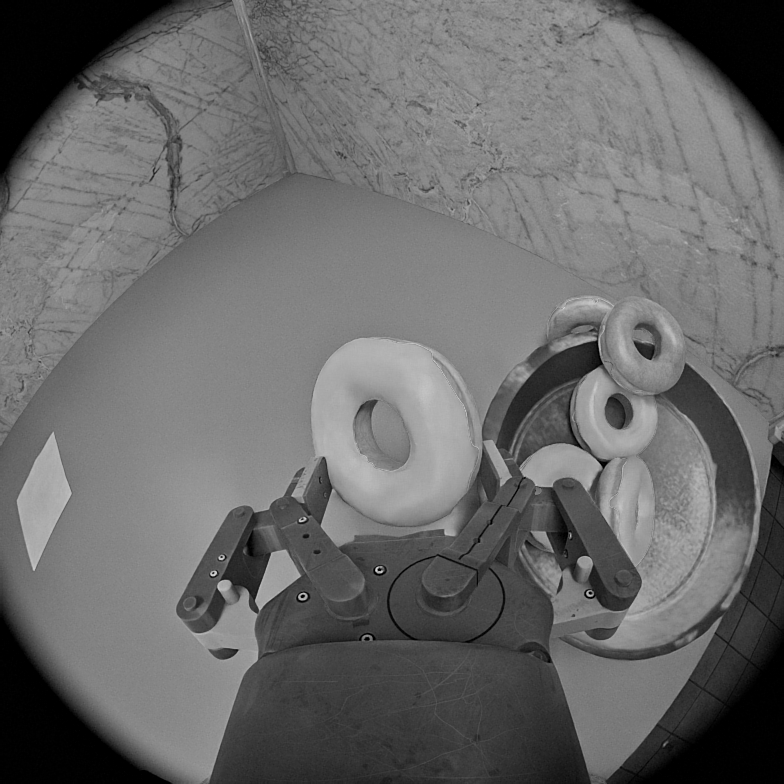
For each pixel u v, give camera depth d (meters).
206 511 0.345
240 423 0.401
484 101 0.336
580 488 0.108
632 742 0.155
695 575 0.189
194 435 0.400
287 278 0.534
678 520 0.229
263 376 0.433
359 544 0.100
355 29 0.323
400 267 0.510
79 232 0.457
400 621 0.070
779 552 0.675
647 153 0.243
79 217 0.436
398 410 0.141
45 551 0.317
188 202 0.643
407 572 0.086
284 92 0.549
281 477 0.359
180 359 0.476
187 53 0.361
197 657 0.254
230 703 0.226
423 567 0.088
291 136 0.681
